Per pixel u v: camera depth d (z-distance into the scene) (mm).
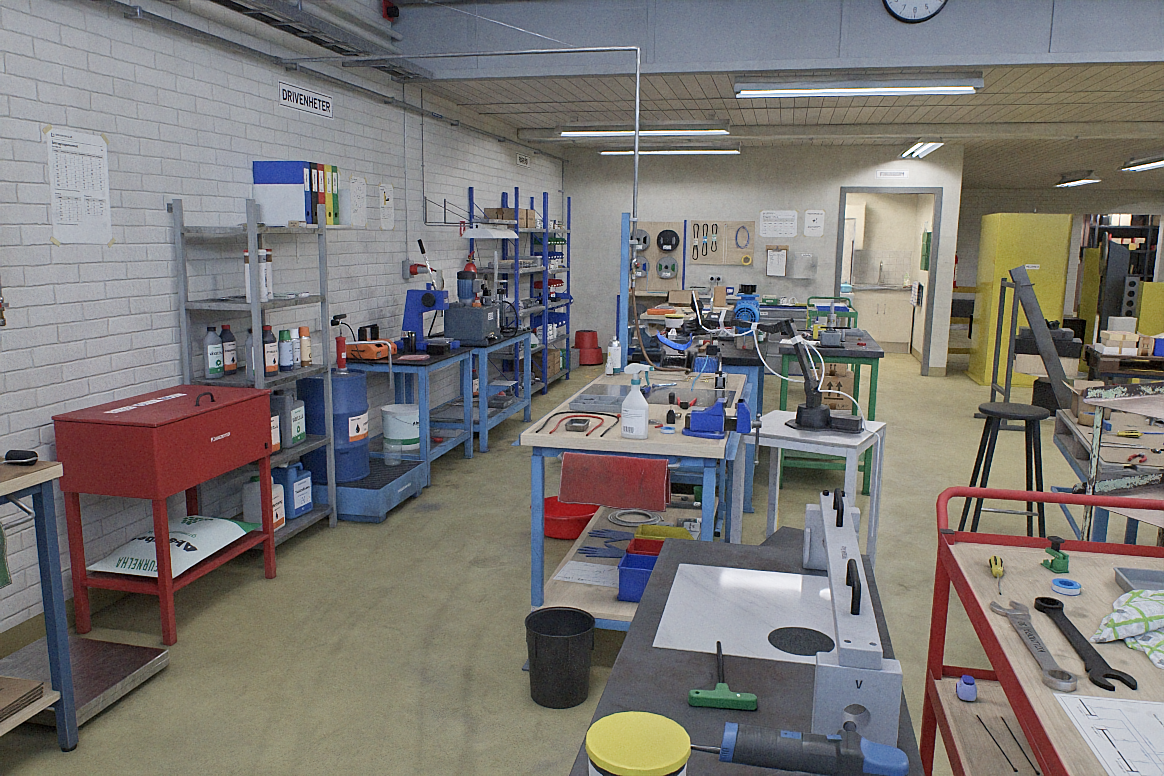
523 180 9202
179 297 3995
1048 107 6977
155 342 3907
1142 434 3817
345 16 5400
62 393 3408
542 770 2598
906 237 12552
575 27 5741
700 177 10478
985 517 5031
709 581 1962
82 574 3399
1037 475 4286
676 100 6848
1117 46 5076
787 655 1617
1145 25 5026
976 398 8842
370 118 5794
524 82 6207
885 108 7188
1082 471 3750
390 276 6215
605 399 3631
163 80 3866
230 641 3388
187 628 3493
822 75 5762
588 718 2883
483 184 8005
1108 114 7291
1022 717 1292
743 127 8410
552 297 9316
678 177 10534
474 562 4246
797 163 10208
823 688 1291
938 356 10218
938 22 5263
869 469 5433
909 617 3684
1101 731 1231
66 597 3477
